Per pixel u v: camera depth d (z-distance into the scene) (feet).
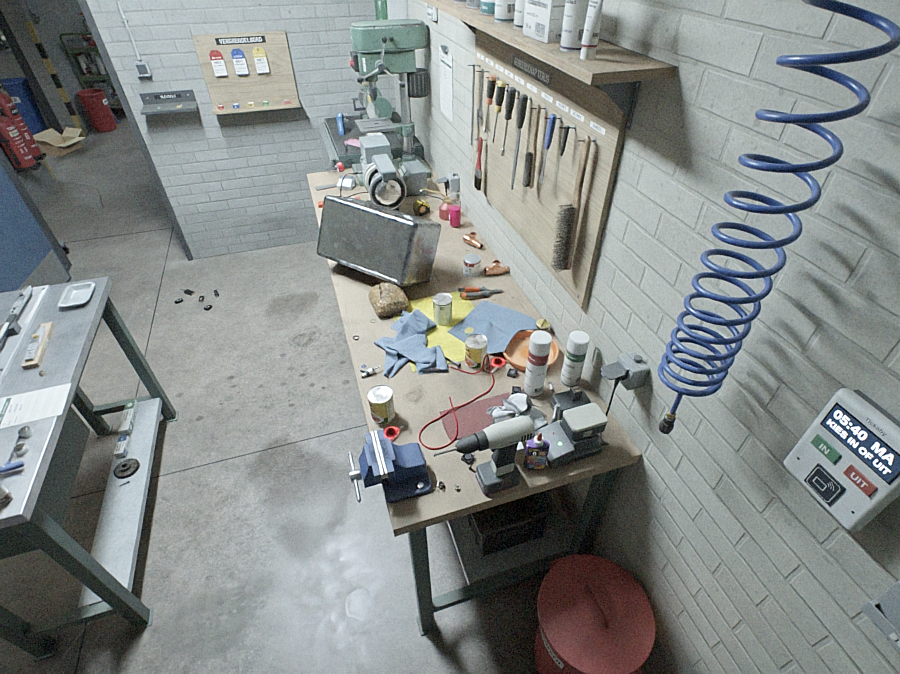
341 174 9.689
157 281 12.033
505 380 5.444
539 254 5.830
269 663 5.934
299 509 7.463
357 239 6.487
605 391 5.144
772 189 2.829
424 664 5.933
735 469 3.578
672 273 3.784
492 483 4.282
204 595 6.520
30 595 6.510
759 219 2.952
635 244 4.147
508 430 3.971
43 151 18.158
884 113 2.221
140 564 6.825
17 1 16.665
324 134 10.973
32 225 10.903
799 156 2.637
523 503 6.870
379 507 7.494
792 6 2.509
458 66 7.296
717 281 3.369
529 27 4.031
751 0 2.712
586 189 4.570
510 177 6.169
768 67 2.699
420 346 5.733
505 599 6.498
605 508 5.709
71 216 14.565
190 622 6.272
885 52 1.863
